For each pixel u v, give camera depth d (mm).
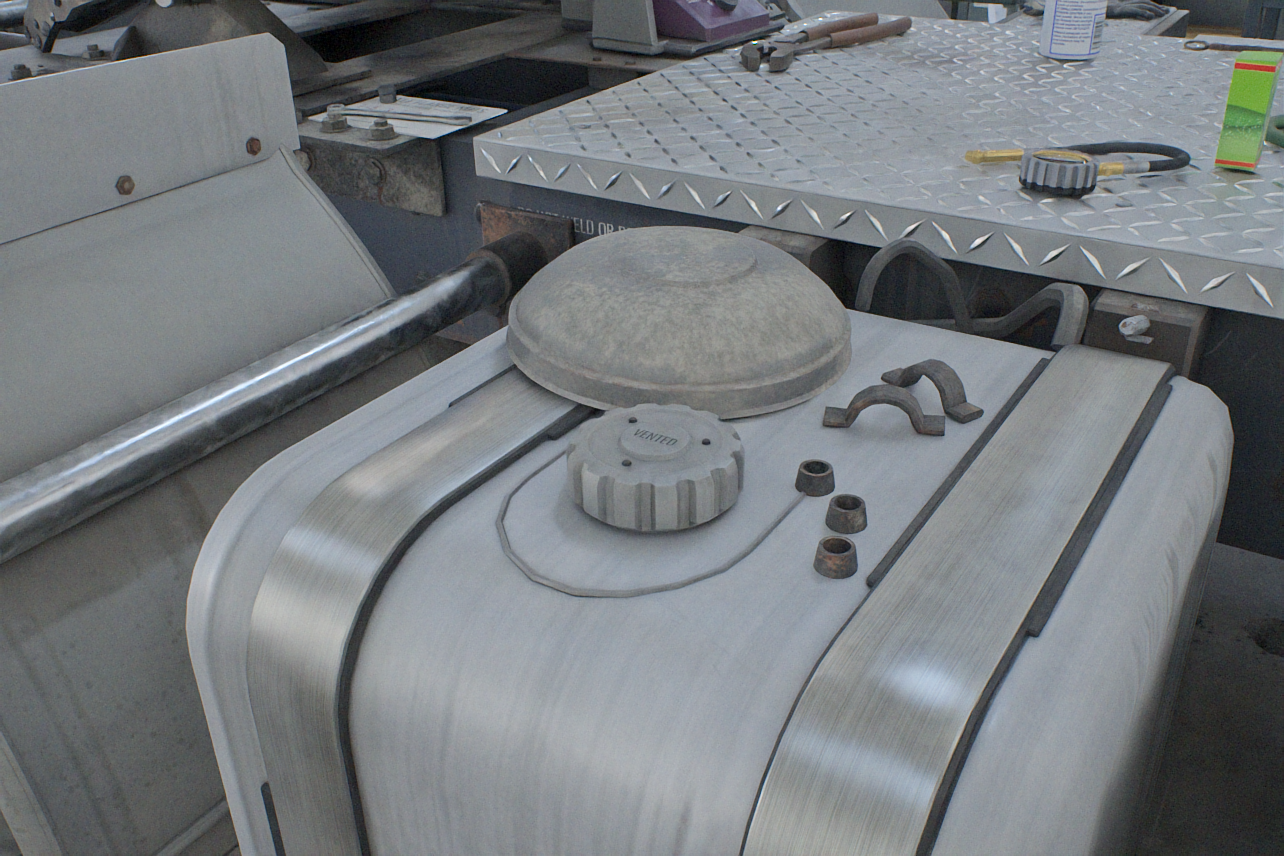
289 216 1320
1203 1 5760
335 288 1315
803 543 733
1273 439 1096
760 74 1655
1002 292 1179
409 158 1521
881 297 1254
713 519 759
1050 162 1128
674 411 807
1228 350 1085
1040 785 573
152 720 1079
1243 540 1151
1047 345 1177
